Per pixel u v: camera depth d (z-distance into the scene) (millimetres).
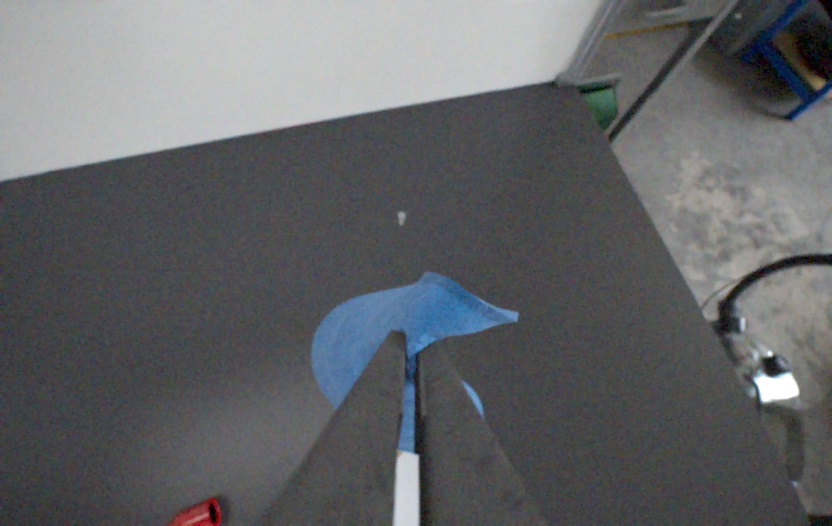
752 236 1677
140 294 524
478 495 74
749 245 1659
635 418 510
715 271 1600
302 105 607
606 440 498
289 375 500
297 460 466
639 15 990
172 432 467
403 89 636
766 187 1778
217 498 446
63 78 461
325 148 629
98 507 434
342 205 594
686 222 1676
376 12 499
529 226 603
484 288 561
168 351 500
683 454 497
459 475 77
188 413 476
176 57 479
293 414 484
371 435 84
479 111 679
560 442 493
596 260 590
